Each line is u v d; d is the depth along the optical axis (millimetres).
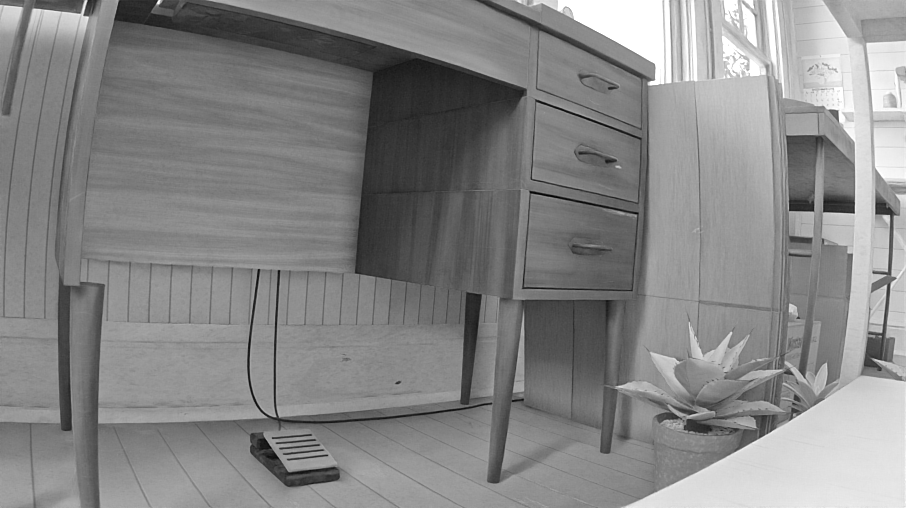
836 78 2855
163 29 953
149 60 944
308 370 1225
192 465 843
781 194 906
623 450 1110
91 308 536
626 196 1053
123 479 734
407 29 741
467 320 1406
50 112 883
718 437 769
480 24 816
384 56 1119
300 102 1139
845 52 2795
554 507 827
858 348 713
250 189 1089
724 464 380
